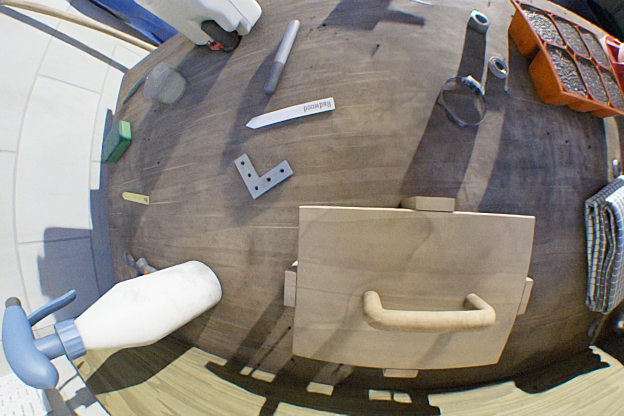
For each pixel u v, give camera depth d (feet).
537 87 0.300
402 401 0.554
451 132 0.539
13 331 0.205
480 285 0.384
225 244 0.915
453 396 0.467
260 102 0.816
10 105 0.589
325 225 0.557
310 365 0.787
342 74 0.677
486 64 0.419
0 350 0.401
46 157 1.006
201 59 0.944
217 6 0.572
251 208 0.855
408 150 0.612
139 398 0.580
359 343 0.528
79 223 1.349
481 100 0.451
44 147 0.974
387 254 0.496
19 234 0.806
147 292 0.608
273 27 0.769
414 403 0.521
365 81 0.646
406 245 0.475
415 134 0.597
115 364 0.751
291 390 0.740
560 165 0.306
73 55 0.979
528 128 0.377
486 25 0.335
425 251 0.454
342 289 0.545
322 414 0.583
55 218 1.124
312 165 0.750
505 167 0.453
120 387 0.606
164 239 1.083
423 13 0.491
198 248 0.981
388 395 0.612
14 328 0.213
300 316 0.597
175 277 0.761
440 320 0.327
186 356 0.958
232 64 0.864
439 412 0.423
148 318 0.545
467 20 0.403
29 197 0.891
